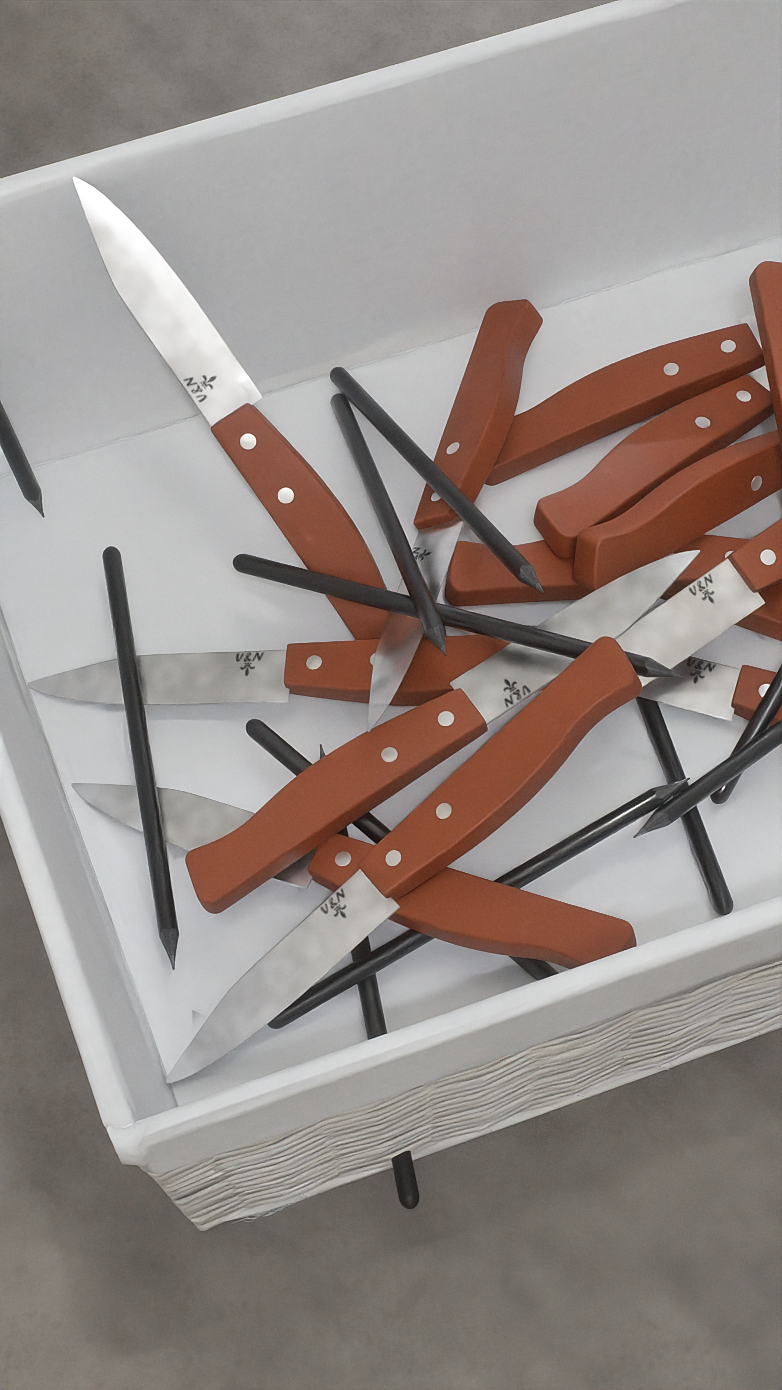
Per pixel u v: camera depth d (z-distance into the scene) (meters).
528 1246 0.999
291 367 1.148
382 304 1.138
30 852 0.899
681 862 1.054
